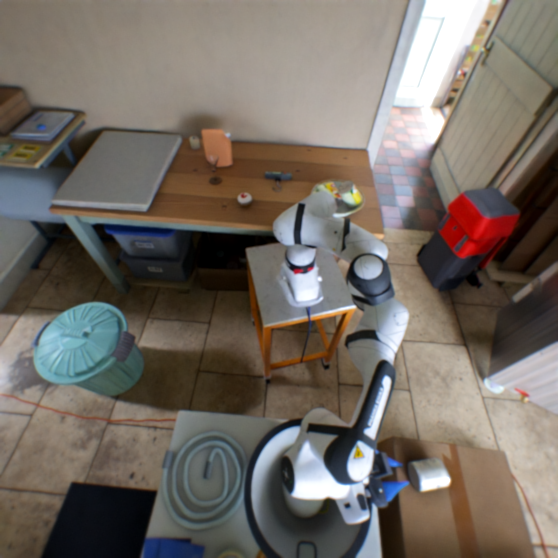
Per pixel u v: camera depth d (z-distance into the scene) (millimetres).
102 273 2132
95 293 2031
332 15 1296
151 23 1372
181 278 1979
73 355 1288
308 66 1457
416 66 3427
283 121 1682
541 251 1966
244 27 1355
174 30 1386
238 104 1628
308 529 760
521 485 1441
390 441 915
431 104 3796
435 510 799
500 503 812
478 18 3101
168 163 1597
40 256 2164
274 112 1647
